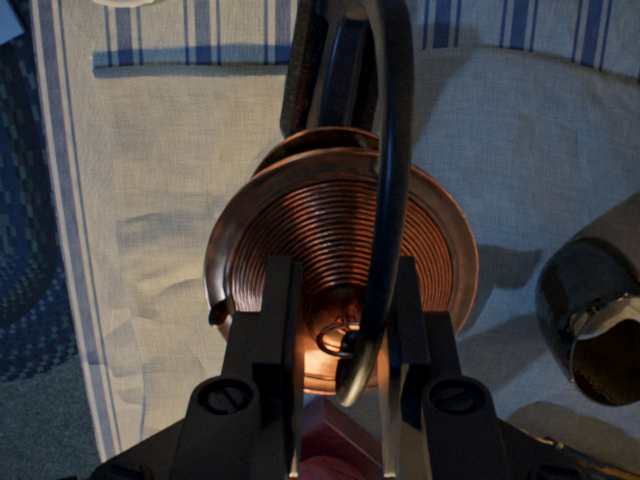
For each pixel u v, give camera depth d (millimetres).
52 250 1295
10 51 1124
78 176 313
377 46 162
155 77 293
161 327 349
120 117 299
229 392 132
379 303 139
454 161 317
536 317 354
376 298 138
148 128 303
